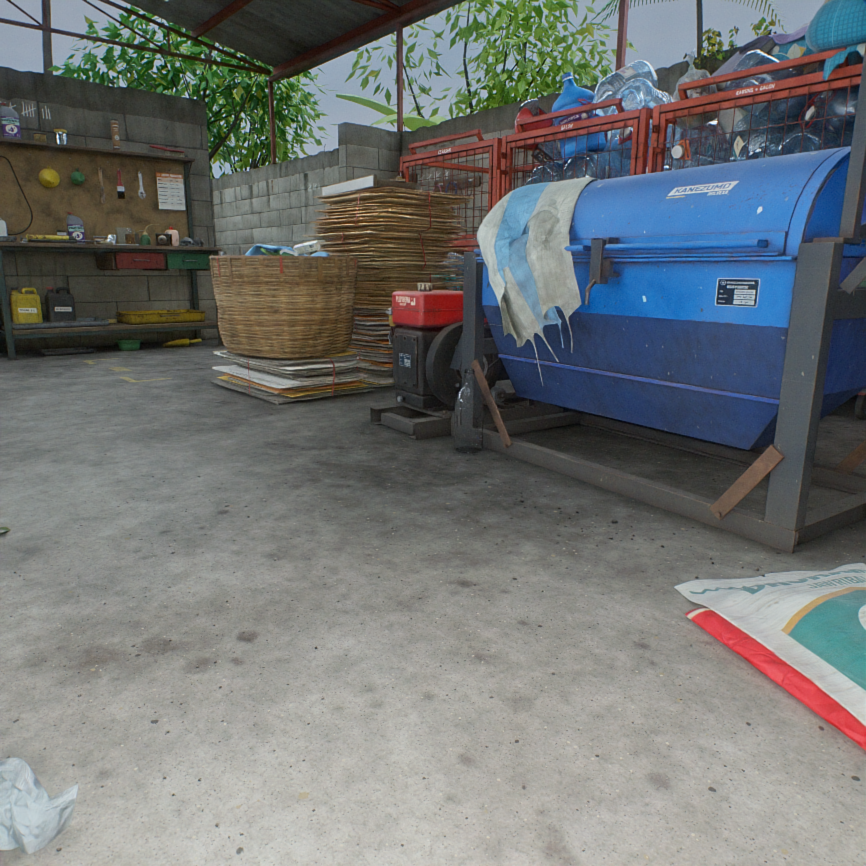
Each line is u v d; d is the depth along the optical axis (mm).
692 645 1183
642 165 3635
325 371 3359
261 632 1217
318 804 827
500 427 2390
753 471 1616
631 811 820
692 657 1146
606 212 1941
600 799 838
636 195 1891
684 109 3443
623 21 4921
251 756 908
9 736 944
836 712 976
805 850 766
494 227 2191
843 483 2044
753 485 1620
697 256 1754
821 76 2916
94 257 5442
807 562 1523
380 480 2092
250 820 803
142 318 5283
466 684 1068
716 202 1660
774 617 1192
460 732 957
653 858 754
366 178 3525
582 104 3981
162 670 1100
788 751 924
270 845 768
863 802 836
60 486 2016
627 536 1665
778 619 1183
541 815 813
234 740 938
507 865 744
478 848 766
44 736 944
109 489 1992
